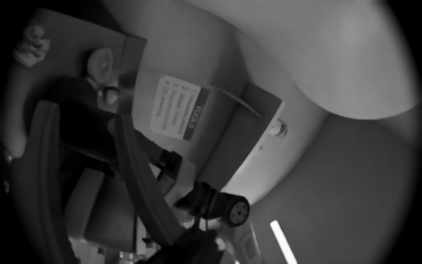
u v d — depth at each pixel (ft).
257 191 3.785
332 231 1.428
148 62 0.977
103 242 0.262
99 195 0.453
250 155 1.133
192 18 0.826
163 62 1.032
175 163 0.509
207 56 1.120
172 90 1.227
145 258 3.204
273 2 0.166
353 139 1.712
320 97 0.540
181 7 0.721
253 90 1.252
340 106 0.409
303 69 0.424
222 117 1.617
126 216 0.481
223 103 1.501
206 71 1.218
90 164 0.626
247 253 0.531
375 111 0.189
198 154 1.893
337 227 1.347
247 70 1.312
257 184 3.346
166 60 1.030
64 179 0.280
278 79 1.473
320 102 0.607
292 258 2.001
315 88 0.497
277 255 2.682
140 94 1.142
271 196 4.426
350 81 0.213
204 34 0.964
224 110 1.563
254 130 1.129
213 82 1.313
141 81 1.065
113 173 0.797
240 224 0.575
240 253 0.520
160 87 1.165
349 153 1.785
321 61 0.265
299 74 0.519
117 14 0.525
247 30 0.442
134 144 0.209
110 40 0.495
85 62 0.345
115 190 0.567
